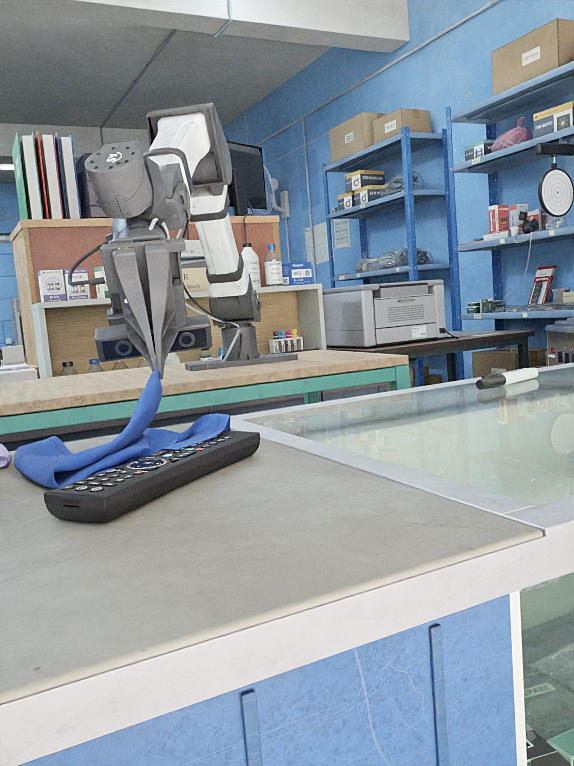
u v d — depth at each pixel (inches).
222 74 203.76
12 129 235.62
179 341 29.14
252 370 43.16
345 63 184.56
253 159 117.77
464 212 150.90
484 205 145.23
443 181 155.72
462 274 153.97
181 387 39.16
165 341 26.86
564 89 122.53
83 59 183.27
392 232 175.29
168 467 20.48
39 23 159.27
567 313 114.34
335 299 112.32
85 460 22.29
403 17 158.62
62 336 90.83
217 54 187.58
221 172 38.08
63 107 222.47
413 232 149.20
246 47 184.28
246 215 107.20
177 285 26.54
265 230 109.50
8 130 235.08
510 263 140.74
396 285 107.92
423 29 155.31
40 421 36.39
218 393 40.10
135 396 38.18
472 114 134.66
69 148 98.05
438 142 155.58
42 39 168.31
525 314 122.52
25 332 106.39
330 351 54.16
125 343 28.64
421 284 110.12
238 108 239.52
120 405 37.95
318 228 208.29
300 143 211.64
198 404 39.68
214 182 38.92
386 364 44.29
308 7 147.47
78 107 223.75
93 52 179.07
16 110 221.58
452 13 146.54
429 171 159.58
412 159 164.53
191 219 41.37
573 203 125.22
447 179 152.41
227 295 45.60
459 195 151.64
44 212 98.36
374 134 158.11
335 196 197.45
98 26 163.52
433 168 158.20
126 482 18.91
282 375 41.53
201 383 39.60
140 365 95.86
